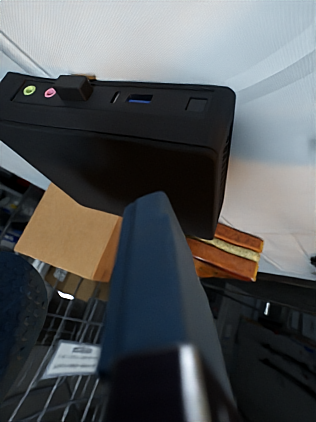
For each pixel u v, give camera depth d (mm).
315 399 4338
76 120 102
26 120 111
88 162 120
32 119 110
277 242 236
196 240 226
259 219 200
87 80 104
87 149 107
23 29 107
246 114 103
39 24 101
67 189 183
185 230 175
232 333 4423
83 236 262
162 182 111
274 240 233
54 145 115
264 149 119
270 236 227
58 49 106
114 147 97
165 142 85
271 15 72
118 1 81
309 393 4451
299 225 184
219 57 84
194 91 94
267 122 103
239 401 5149
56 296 9471
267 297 680
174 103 94
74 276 907
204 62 87
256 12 72
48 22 98
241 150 126
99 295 1336
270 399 4850
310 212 160
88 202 198
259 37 76
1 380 73
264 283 481
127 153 97
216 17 75
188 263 52
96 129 97
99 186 149
